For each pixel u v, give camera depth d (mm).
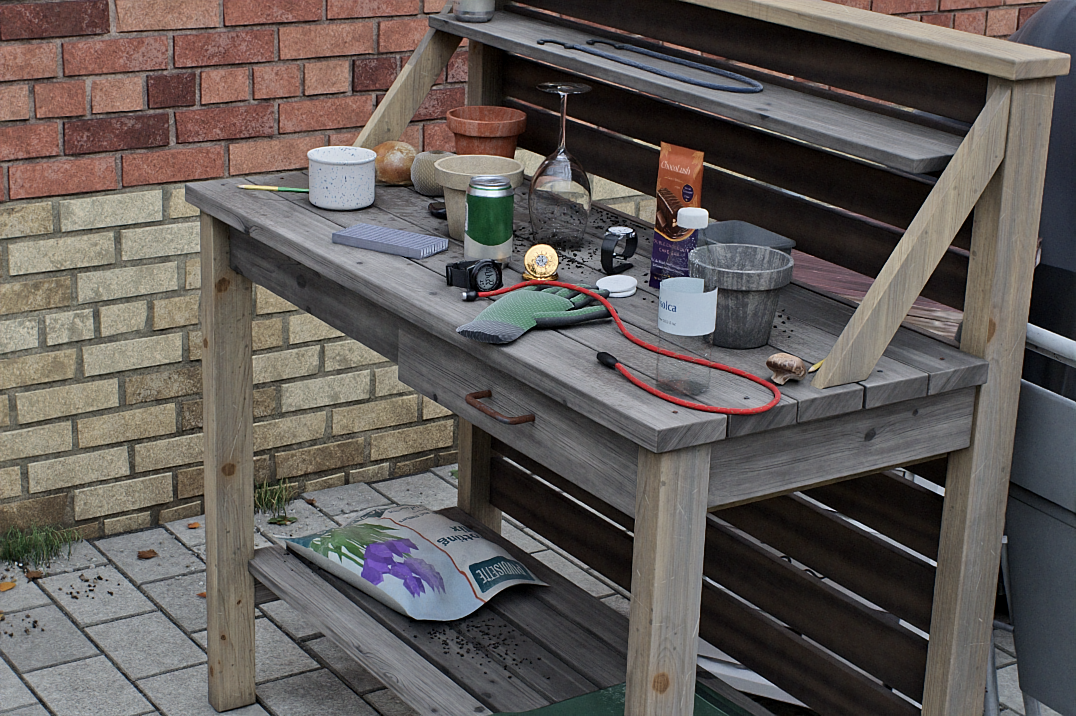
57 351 3983
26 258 3889
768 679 3026
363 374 4387
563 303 2583
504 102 3406
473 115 3321
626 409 2277
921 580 2712
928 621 2712
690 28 2956
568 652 3113
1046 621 2747
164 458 4177
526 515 3540
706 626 3139
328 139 4184
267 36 4036
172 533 4171
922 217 2389
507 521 4292
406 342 2730
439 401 2678
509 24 3225
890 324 2396
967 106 2516
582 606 3270
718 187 2955
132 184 3969
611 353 2465
